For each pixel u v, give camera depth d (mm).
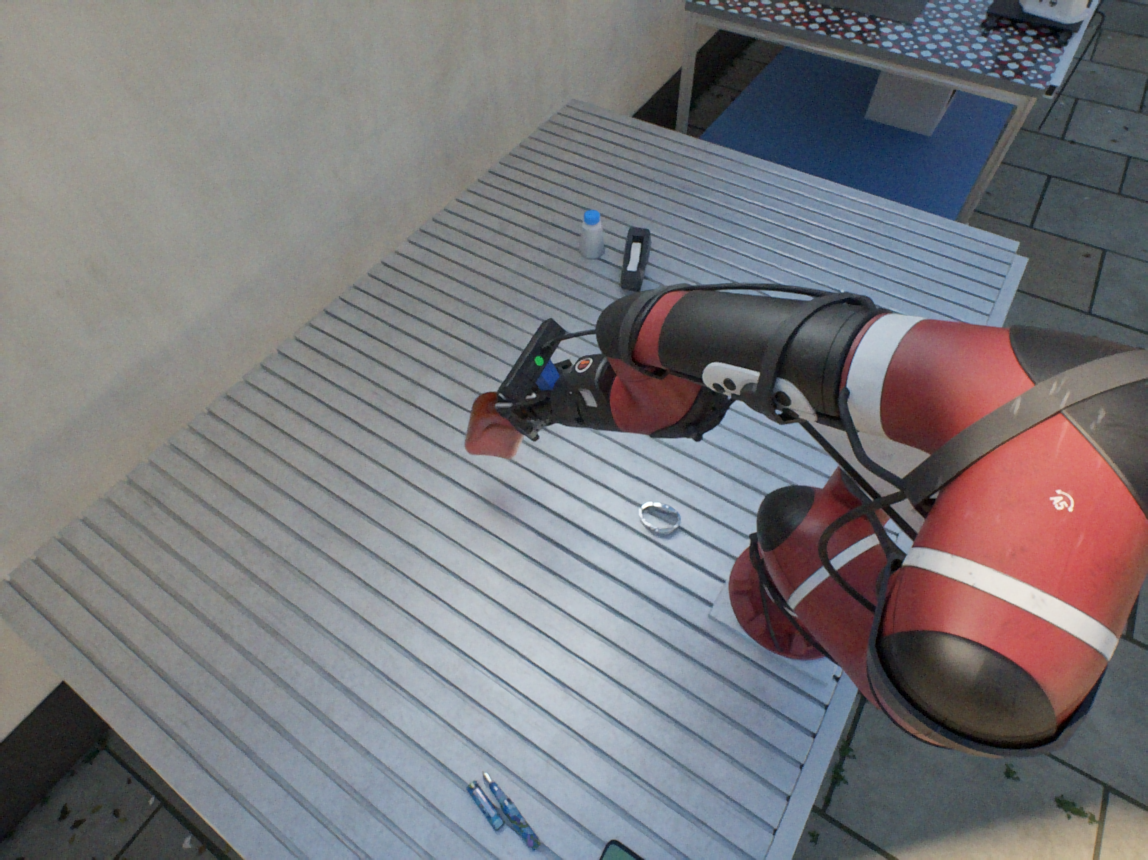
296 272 1756
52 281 1256
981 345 395
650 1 2764
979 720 332
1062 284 2743
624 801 937
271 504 1233
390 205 1953
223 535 1199
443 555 1162
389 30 1680
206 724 1014
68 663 1075
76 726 1763
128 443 1543
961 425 389
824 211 1669
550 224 1687
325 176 1703
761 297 540
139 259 1381
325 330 1486
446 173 2110
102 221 1287
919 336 424
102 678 1059
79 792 1773
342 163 1733
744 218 1663
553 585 1124
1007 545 335
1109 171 3166
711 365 545
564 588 1120
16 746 1626
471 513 1208
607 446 1283
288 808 945
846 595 703
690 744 976
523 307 1508
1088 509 326
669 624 1079
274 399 1392
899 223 1633
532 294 1531
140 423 1548
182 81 1303
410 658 1073
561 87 2466
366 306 1526
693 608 1093
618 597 1108
